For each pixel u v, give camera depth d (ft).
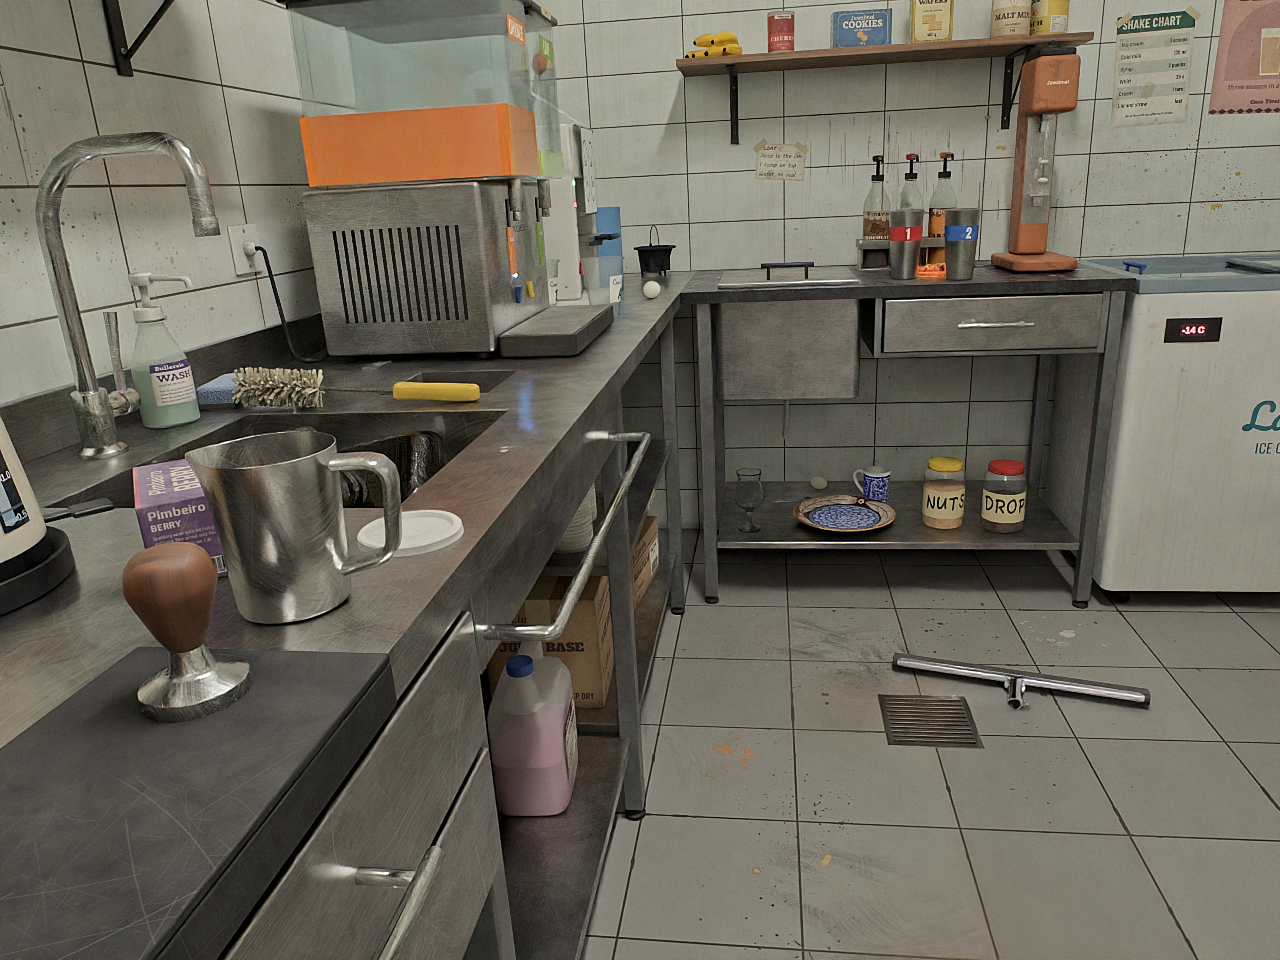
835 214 8.927
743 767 5.994
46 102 3.377
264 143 4.866
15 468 2.083
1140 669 6.899
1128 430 7.315
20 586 2.003
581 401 3.734
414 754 1.839
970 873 4.973
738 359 7.678
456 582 2.112
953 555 9.157
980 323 7.055
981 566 8.866
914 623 7.806
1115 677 6.810
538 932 3.952
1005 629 7.619
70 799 1.303
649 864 5.171
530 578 2.956
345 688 1.572
